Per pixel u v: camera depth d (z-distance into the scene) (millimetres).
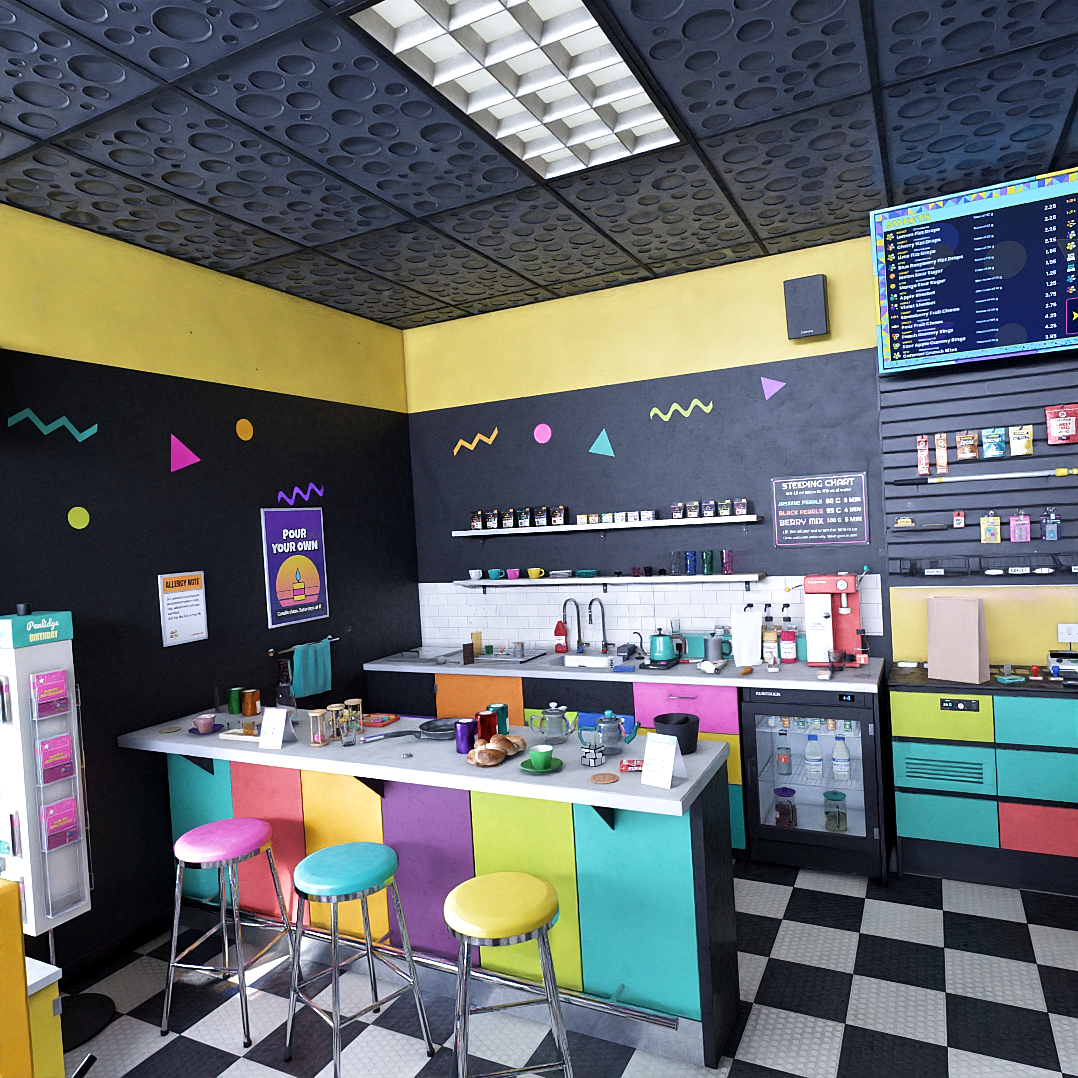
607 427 4582
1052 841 3250
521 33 2175
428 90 2365
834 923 3182
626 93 2461
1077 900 3248
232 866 2695
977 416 3706
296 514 4244
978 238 3301
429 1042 2527
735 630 3954
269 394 4125
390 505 5010
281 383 4205
